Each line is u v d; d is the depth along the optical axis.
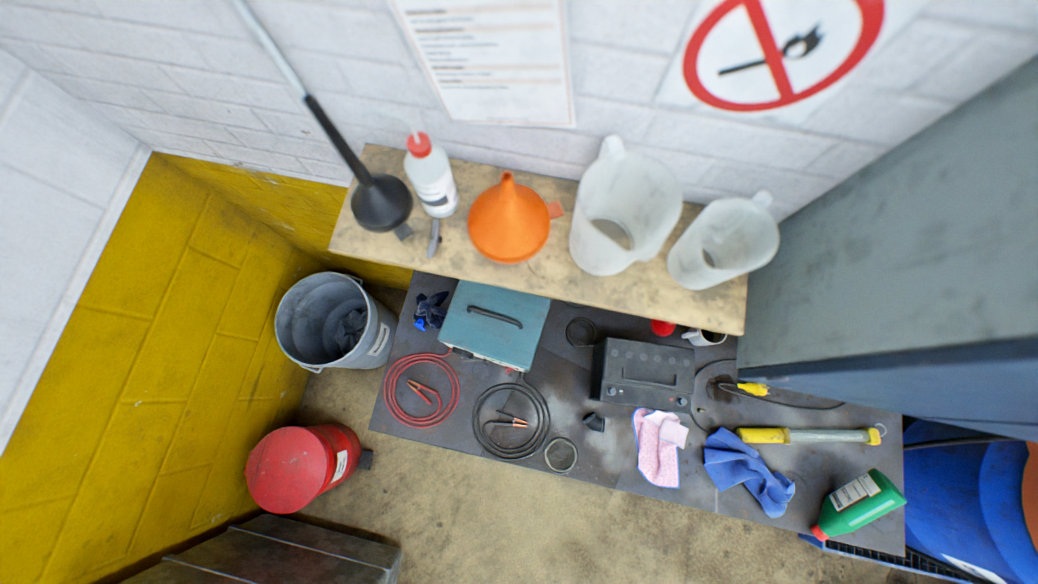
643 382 1.022
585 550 1.876
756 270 0.788
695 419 1.184
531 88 0.542
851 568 1.831
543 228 0.700
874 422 1.169
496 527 1.910
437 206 0.698
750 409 1.187
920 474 1.372
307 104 0.480
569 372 1.227
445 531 1.911
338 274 1.665
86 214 0.949
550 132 0.641
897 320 0.462
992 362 0.362
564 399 1.207
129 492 1.210
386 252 0.731
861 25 0.381
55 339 0.937
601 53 0.479
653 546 1.874
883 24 0.376
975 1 0.344
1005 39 0.368
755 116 0.515
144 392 1.193
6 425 0.877
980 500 1.180
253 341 1.628
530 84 0.536
